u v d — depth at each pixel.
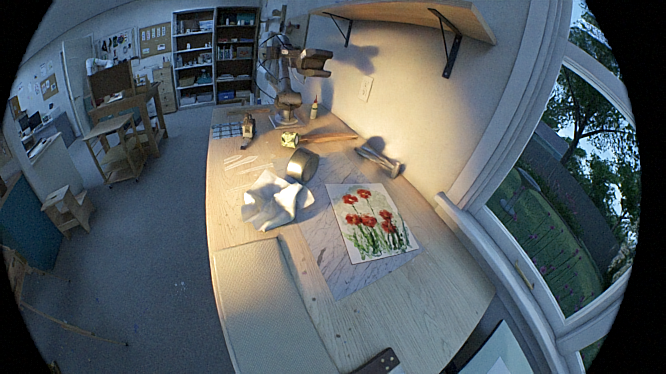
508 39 0.212
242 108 0.870
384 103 0.691
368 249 0.410
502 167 0.357
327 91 1.061
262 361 0.211
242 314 0.264
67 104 1.263
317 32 1.006
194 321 0.809
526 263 0.289
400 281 0.362
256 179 0.527
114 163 1.279
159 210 1.313
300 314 0.283
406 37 0.498
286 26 1.296
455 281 0.368
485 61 0.299
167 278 0.943
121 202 1.229
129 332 0.563
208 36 2.449
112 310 0.593
